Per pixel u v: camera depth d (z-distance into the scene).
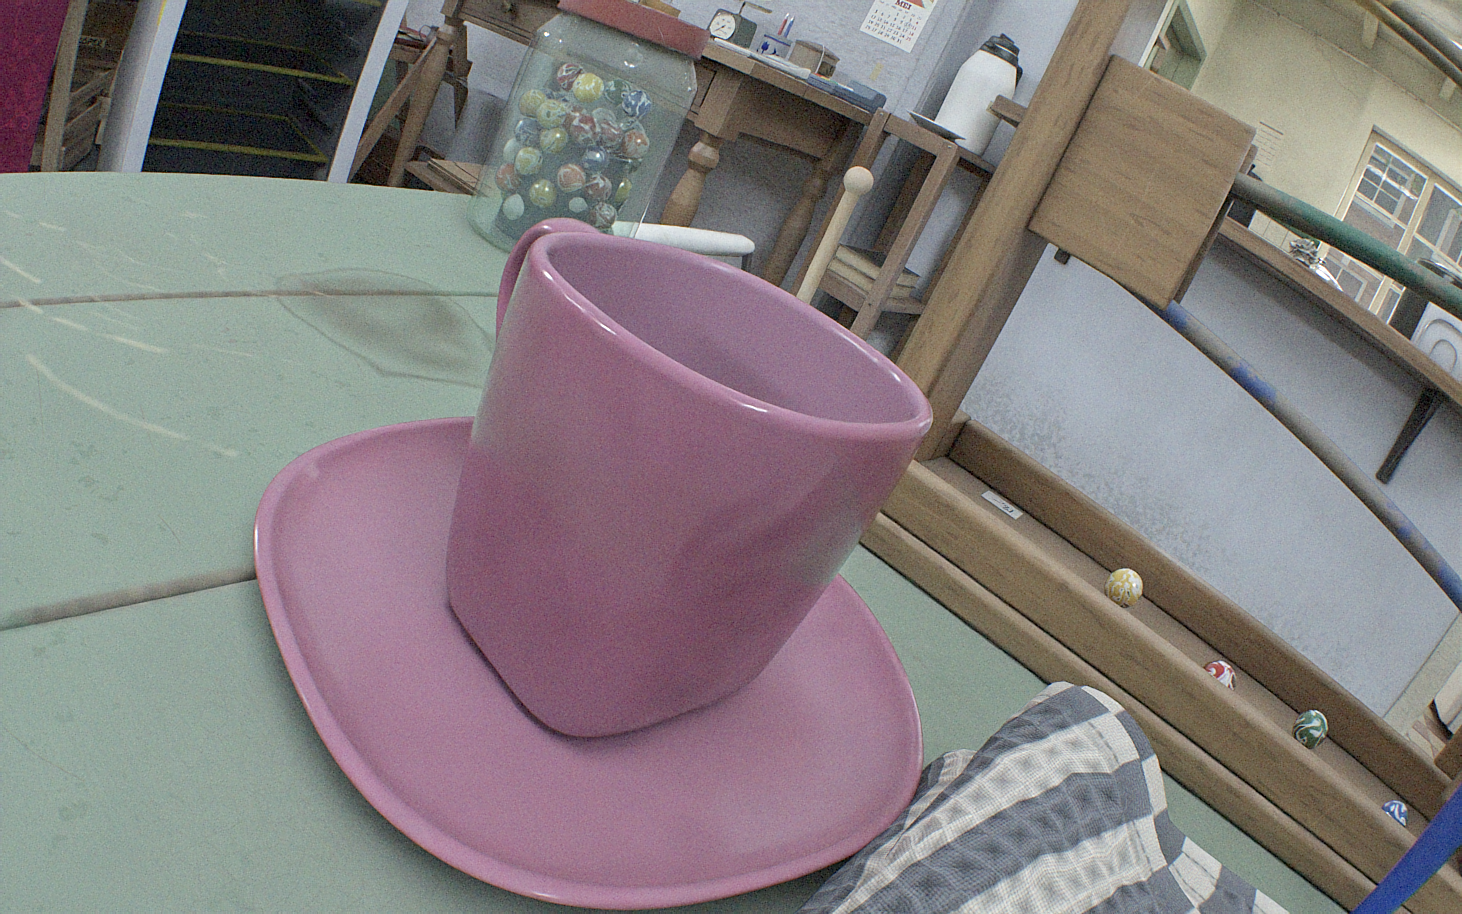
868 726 0.207
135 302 0.247
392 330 0.308
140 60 1.285
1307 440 0.259
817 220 2.073
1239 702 0.249
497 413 0.158
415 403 0.271
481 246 0.429
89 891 0.099
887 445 0.149
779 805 0.177
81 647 0.137
